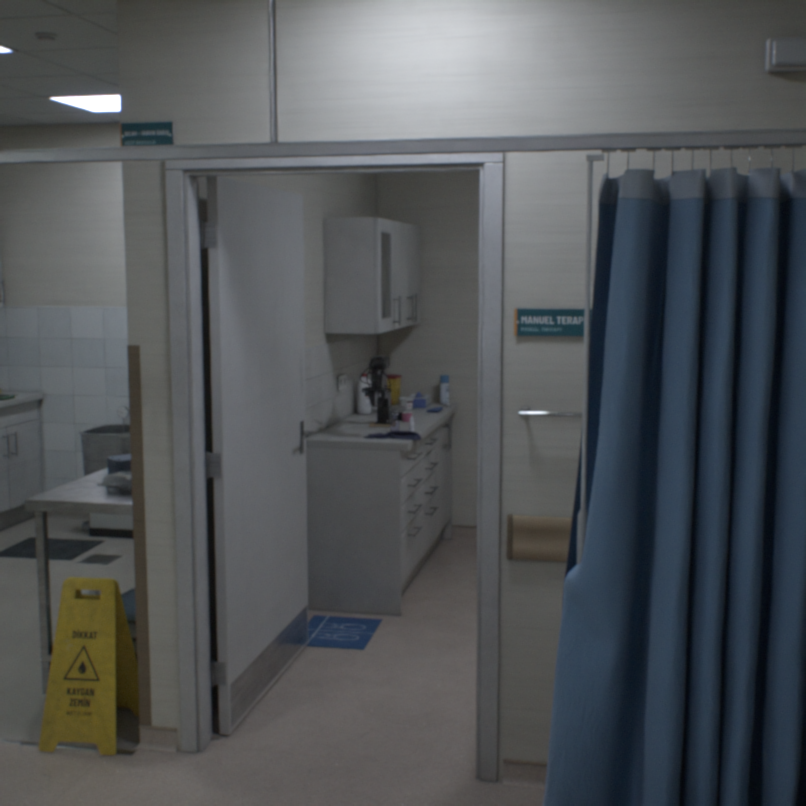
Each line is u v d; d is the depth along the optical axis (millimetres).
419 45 3465
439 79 3465
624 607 2136
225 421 3949
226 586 3999
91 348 7450
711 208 2030
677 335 2032
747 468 2036
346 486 5456
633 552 2151
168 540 3863
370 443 5402
